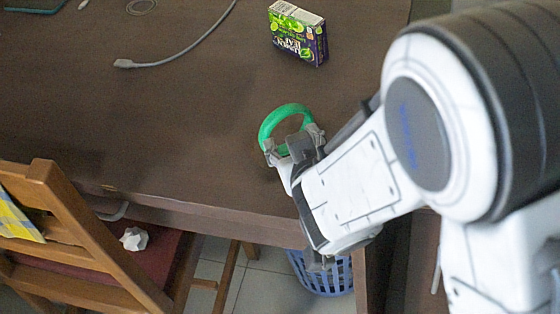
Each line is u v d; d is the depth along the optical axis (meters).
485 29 0.159
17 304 1.251
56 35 0.855
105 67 0.793
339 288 1.346
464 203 0.164
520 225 0.161
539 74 0.153
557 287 0.163
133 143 0.687
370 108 0.248
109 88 0.760
